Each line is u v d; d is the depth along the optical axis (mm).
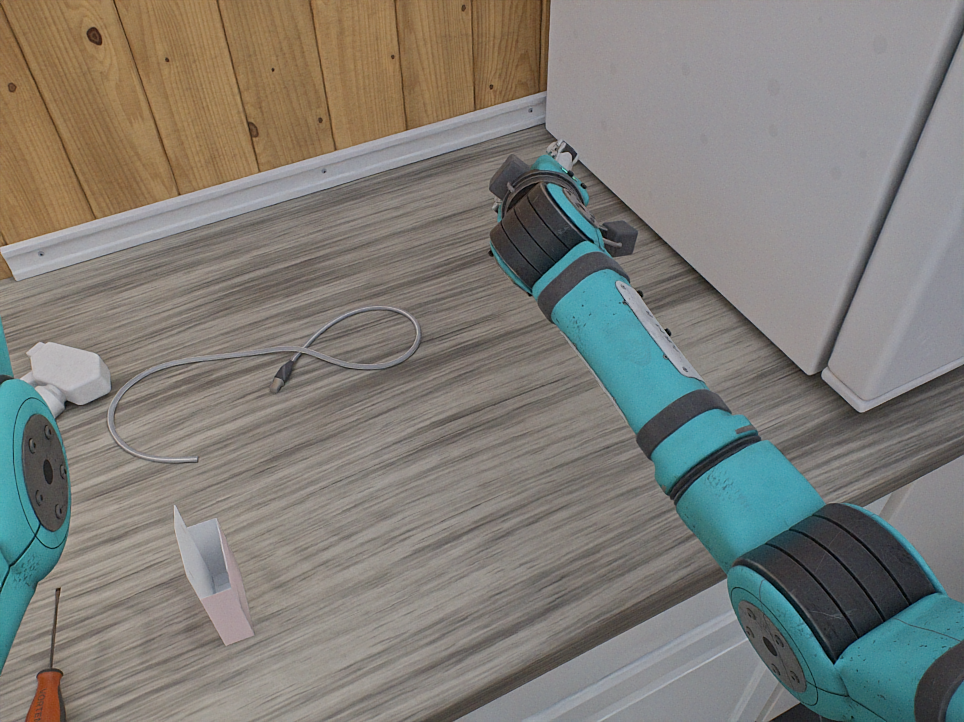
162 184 971
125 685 630
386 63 1001
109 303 923
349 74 988
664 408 515
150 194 973
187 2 854
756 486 477
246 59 920
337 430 793
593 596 671
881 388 738
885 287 677
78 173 919
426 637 650
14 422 360
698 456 498
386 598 674
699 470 500
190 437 792
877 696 385
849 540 439
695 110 817
